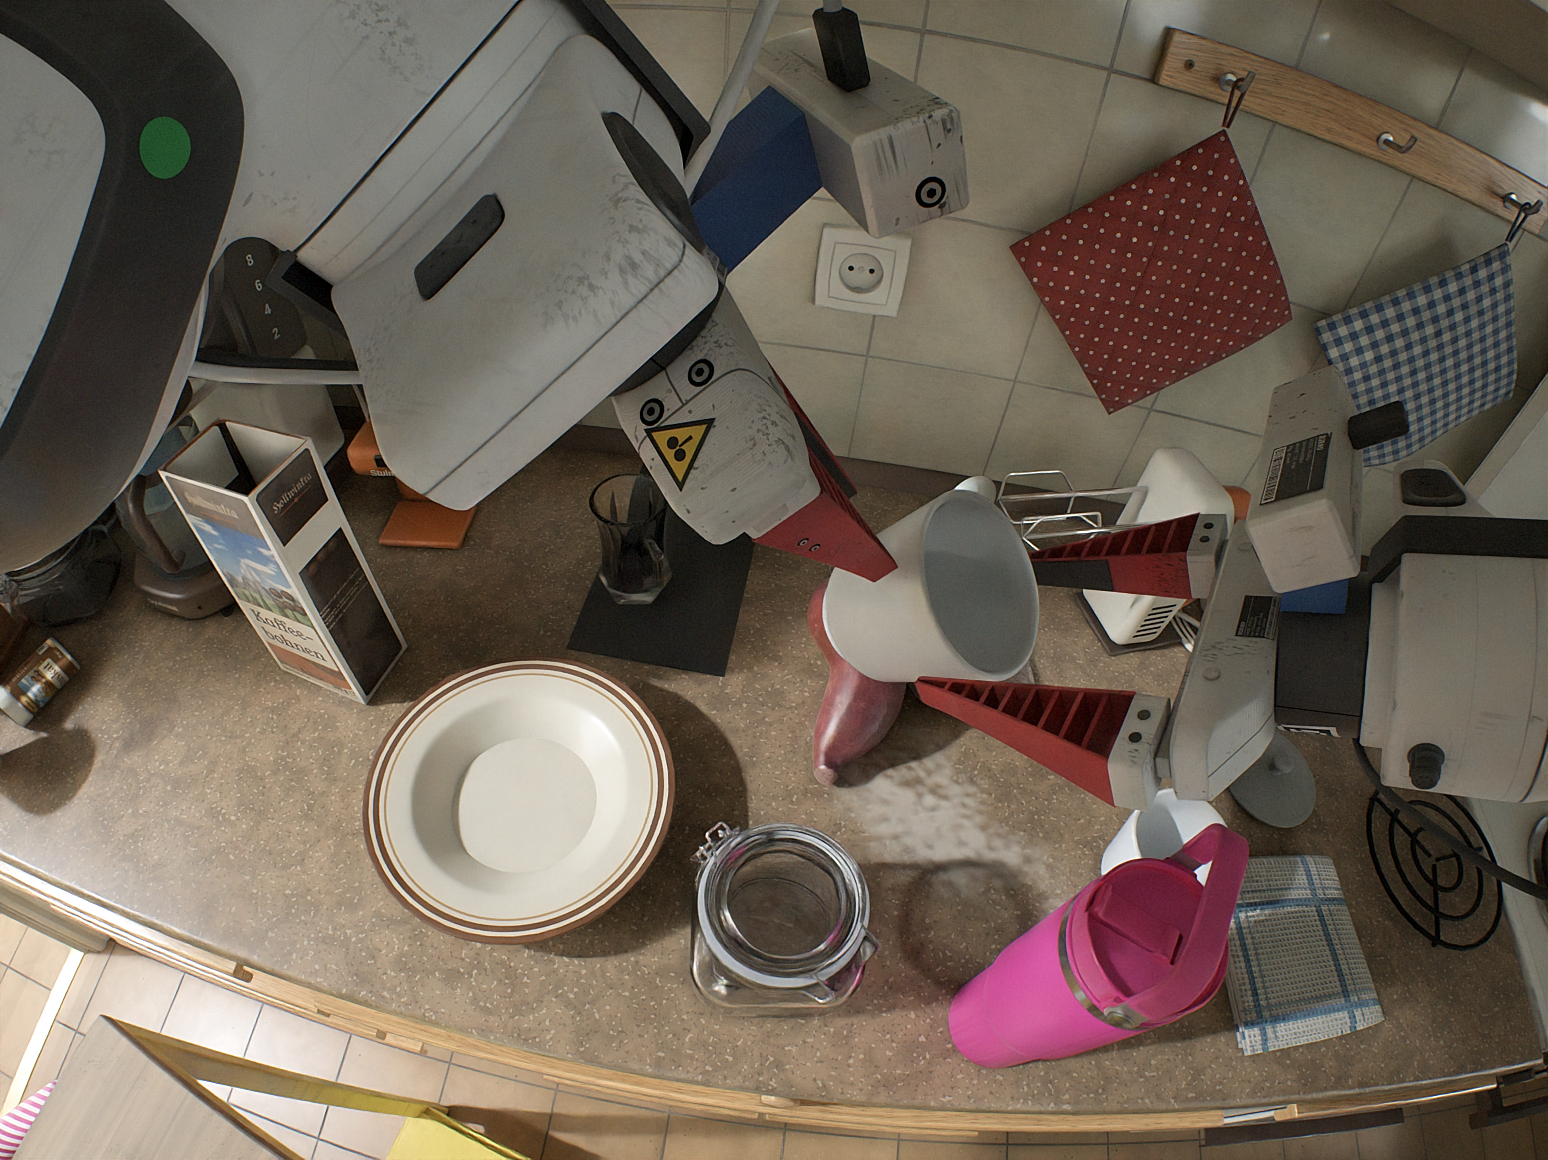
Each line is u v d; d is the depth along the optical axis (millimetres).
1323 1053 410
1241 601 230
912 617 287
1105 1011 260
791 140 152
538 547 696
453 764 525
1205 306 535
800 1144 1060
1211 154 442
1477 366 500
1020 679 609
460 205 113
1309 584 164
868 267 607
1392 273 499
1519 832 529
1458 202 433
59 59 61
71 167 68
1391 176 438
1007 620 332
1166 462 538
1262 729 208
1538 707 138
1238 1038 421
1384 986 440
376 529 701
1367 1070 398
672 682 605
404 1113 873
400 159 107
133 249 80
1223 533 279
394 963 438
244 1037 1070
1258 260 493
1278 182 473
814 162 158
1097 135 484
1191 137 466
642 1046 420
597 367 107
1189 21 401
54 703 534
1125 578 302
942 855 518
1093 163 502
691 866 503
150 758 513
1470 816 524
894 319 645
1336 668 192
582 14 117
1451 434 599
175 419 506
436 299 112
